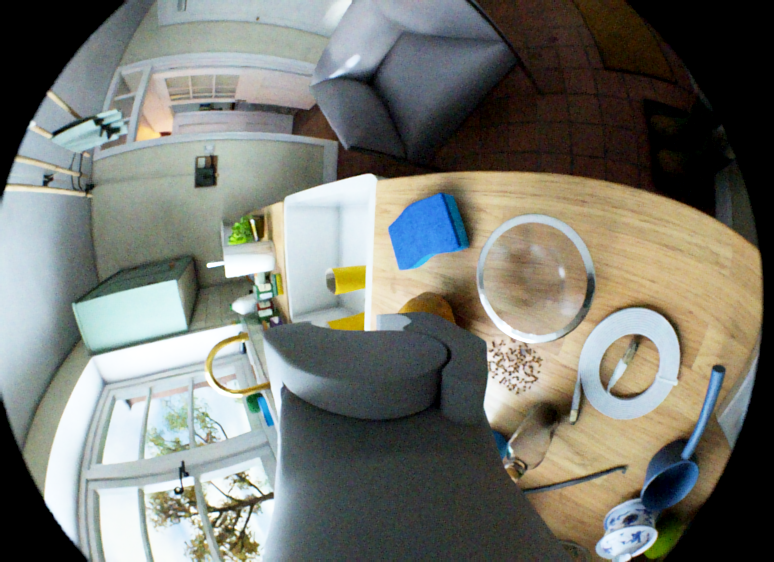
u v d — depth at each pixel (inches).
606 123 16.82
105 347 25.29
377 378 1.98
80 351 21.48
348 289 20.28
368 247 16.12
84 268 29.41
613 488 3.95
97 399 19.76
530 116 27.37
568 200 5.67
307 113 97.35
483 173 8.06
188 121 76.02
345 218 35.54
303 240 34.13
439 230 9.35
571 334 6.40
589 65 13.08
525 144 30.35
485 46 15.99
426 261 11.63
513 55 16.16
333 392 2.03
